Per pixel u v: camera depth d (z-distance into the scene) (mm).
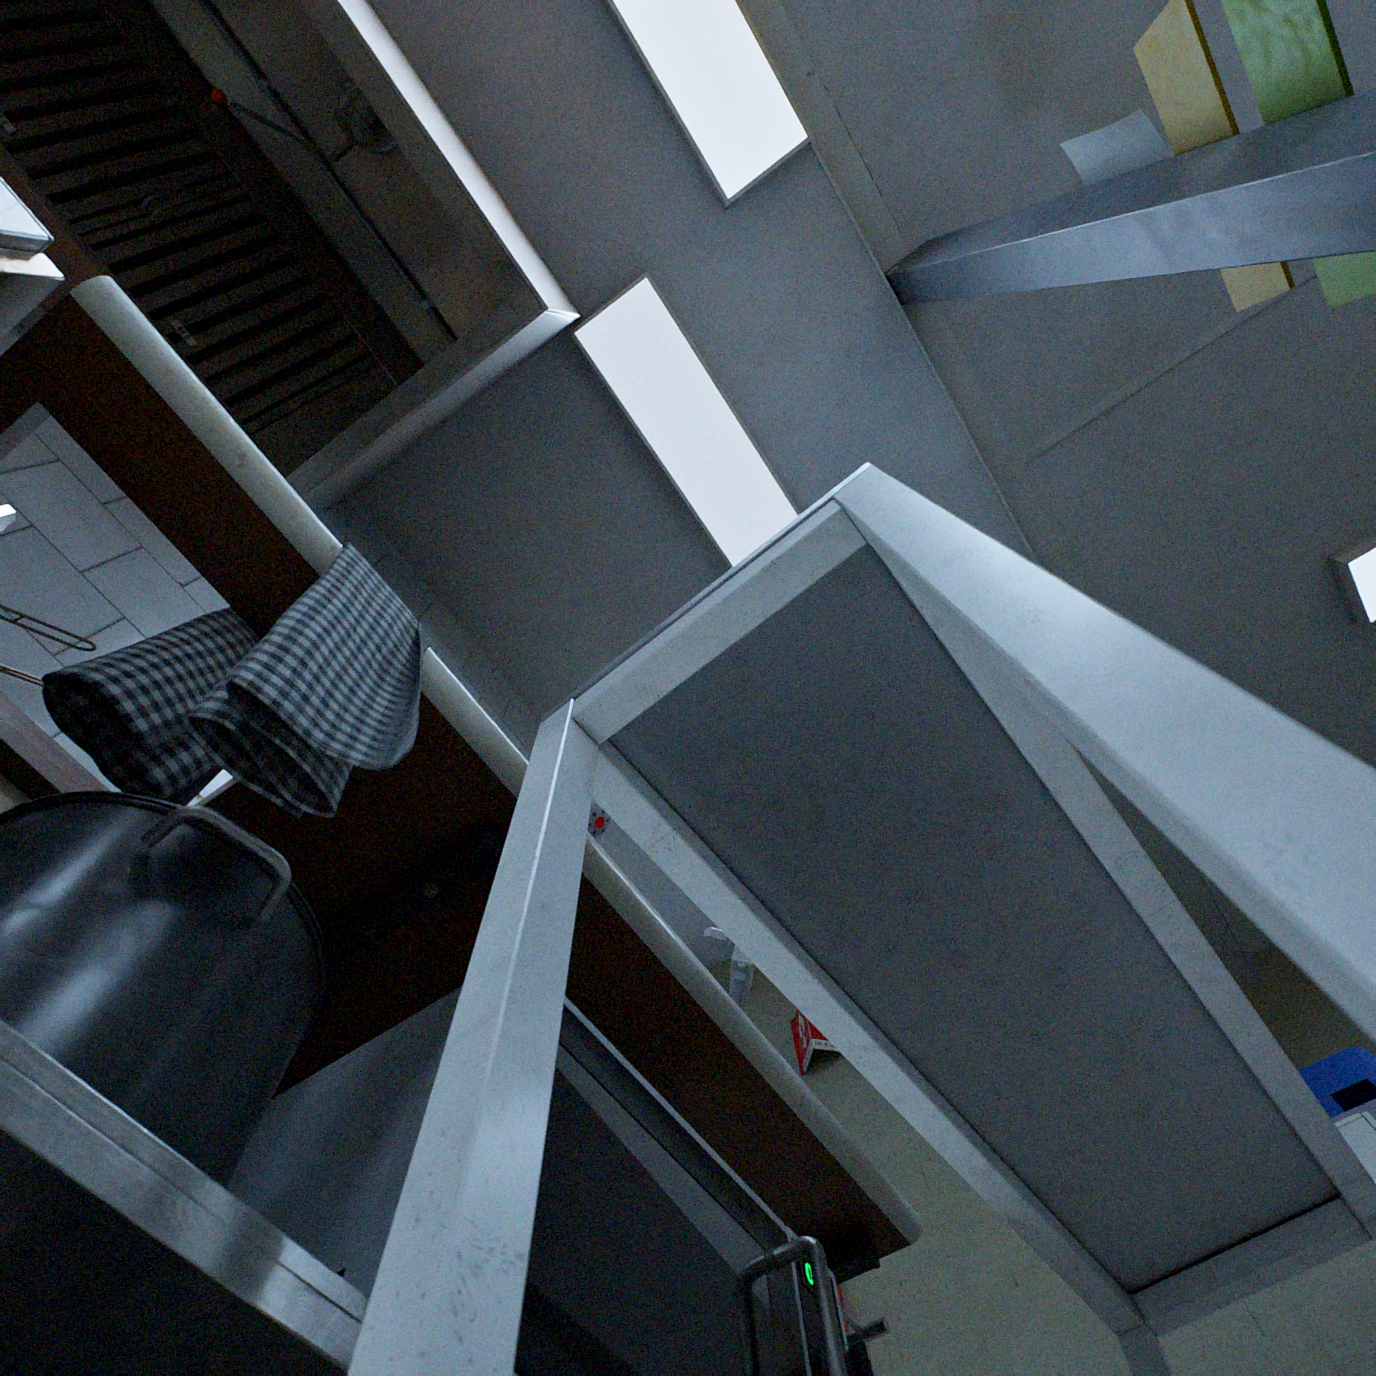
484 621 2902
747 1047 866
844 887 779
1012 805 748
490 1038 365
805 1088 910
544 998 409
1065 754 690
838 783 736
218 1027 413
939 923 796
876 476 603
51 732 1295
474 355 1781
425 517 2763
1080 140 1553
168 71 2050
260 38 2108
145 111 2000
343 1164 544
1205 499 2915
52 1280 327
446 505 2749
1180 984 830
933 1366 1896
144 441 627
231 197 2096
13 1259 322
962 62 2423
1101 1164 925
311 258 2207
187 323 1960
